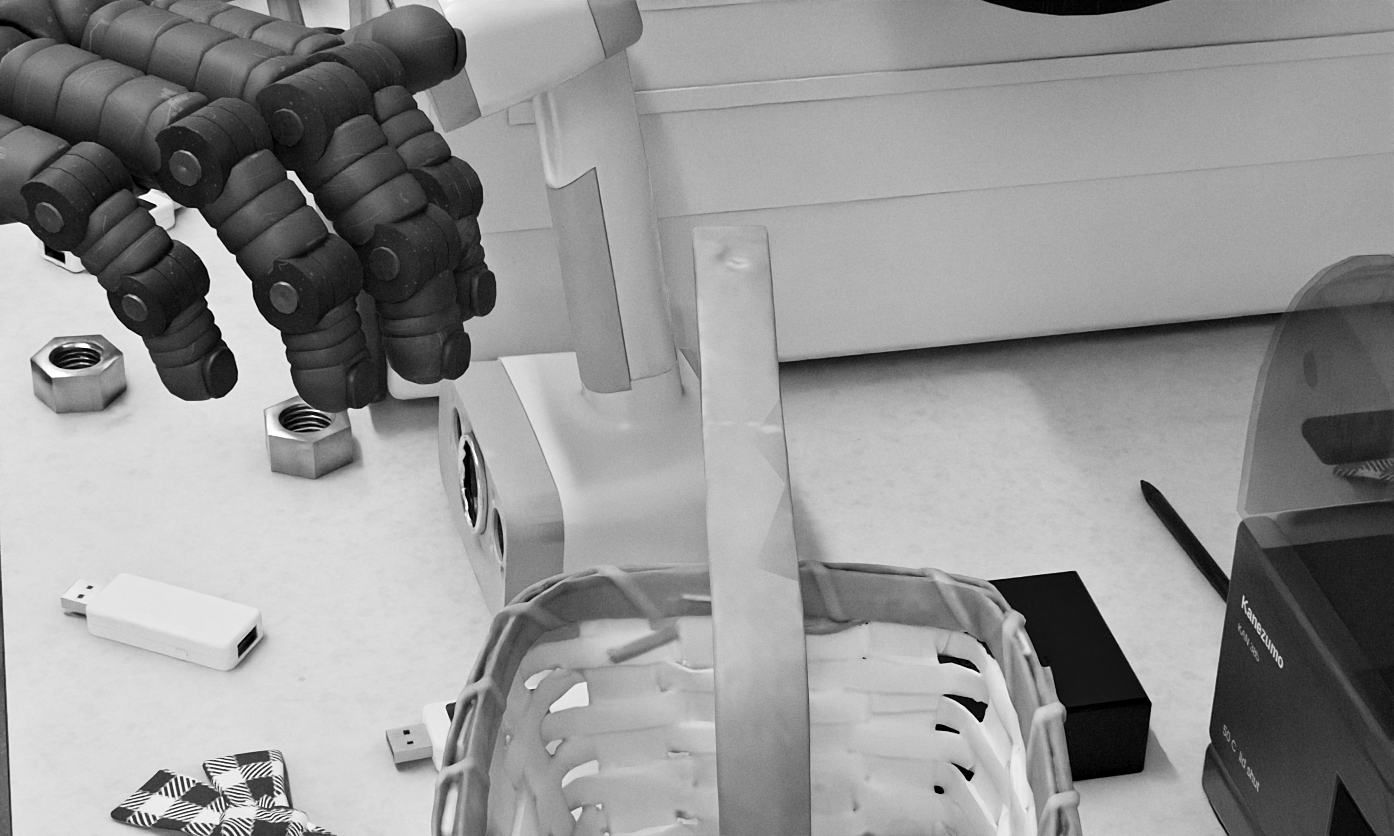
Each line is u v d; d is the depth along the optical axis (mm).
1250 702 876
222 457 1087
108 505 1059
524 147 1048
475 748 769
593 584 820
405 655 987
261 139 507
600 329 978
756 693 606
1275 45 1092
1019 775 786
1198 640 1002
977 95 1077
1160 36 1080
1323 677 821
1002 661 800
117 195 496
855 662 831
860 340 1125
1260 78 1100
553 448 992
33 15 523
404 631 999
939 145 1085
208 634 978
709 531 644
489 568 1006
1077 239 1122
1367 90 1113
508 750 806
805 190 1083
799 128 1068
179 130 499
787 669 608
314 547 1039
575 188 947
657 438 999
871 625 826
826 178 1082
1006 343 1166
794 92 1059
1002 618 798
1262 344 1169
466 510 1026
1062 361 1155
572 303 980
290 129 514
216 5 548
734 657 609
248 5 1420
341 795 926
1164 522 1057
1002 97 1080
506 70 883
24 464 1081
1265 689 864
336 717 959
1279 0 1083
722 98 1054
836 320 1118
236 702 964
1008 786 803
